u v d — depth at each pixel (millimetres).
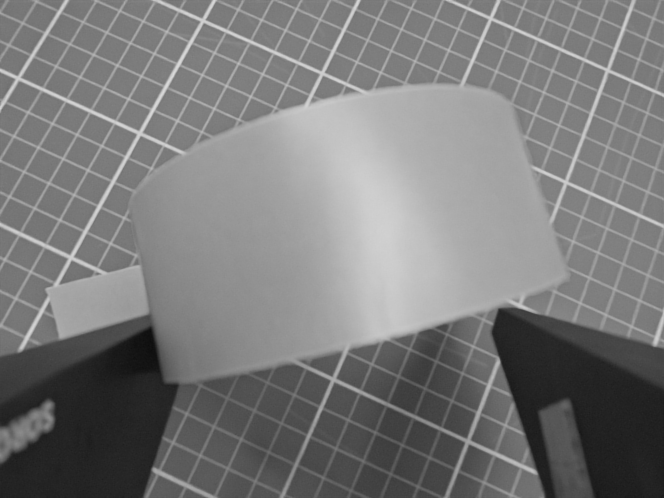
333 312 63
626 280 160
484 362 153
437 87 71
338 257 63
